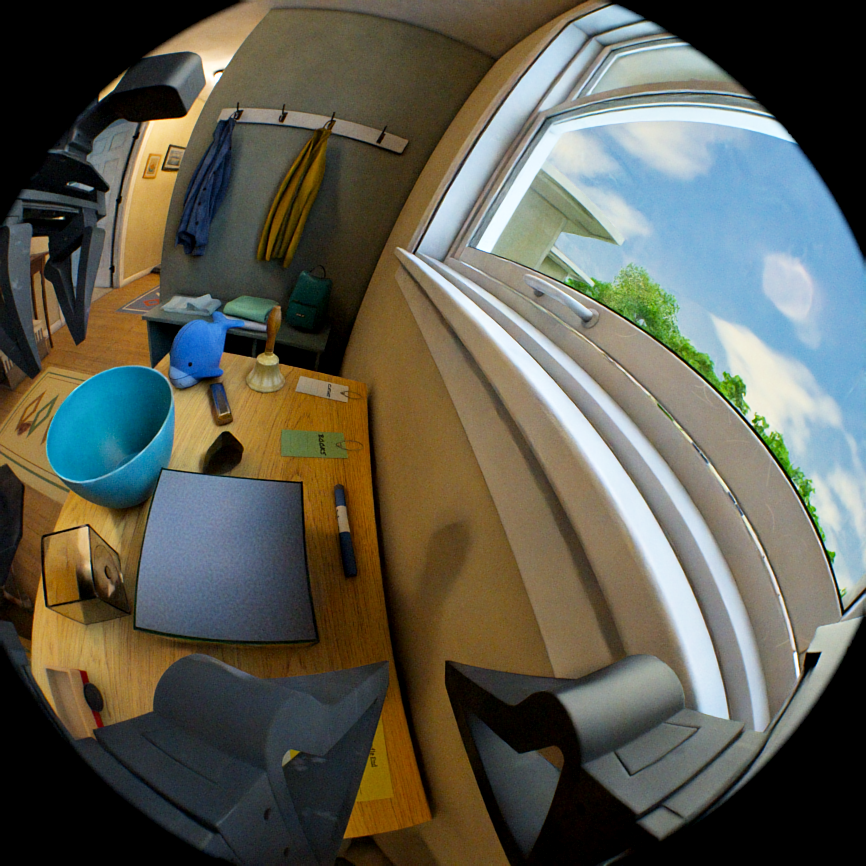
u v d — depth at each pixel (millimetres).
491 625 156
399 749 152
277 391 467
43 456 352
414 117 683
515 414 129
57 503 352
